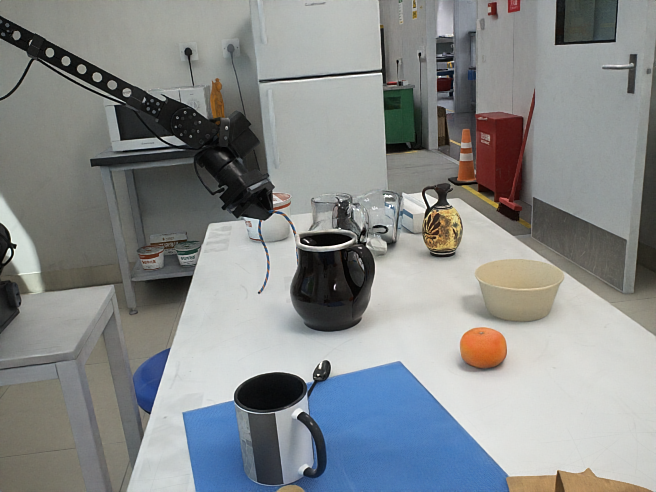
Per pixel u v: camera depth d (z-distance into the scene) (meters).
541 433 0.704
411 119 6.939
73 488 1.788
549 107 3.245
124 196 3.337
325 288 0.968
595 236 2.946
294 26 2.541
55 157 3.237
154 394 1.409
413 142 7.675
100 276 3.453
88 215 3.348
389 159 6.643
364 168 2.755
